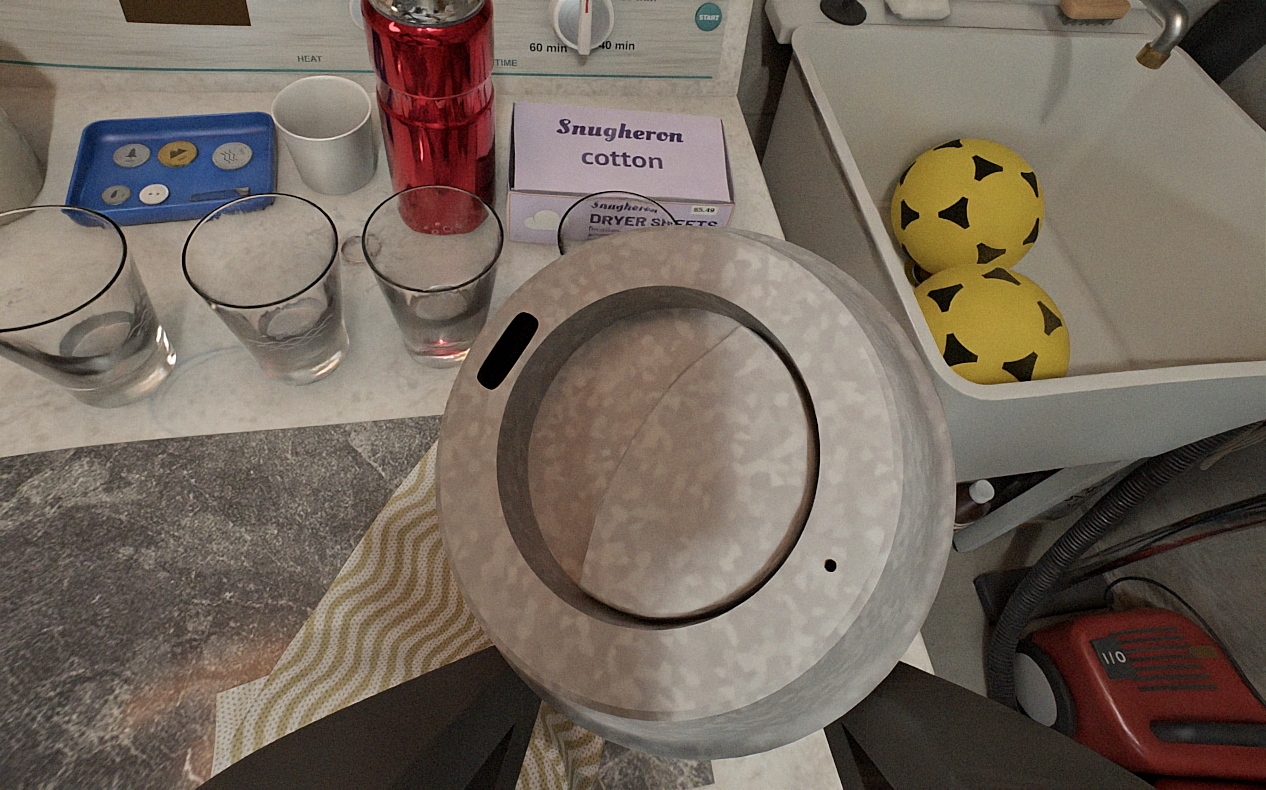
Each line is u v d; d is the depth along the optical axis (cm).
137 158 54.3
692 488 9.6
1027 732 8.3
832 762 39.2
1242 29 106.4
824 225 83.2
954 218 96.7
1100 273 111.1
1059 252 117.6
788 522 9.2
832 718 9.5
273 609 39.1
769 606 8.5
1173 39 70.4
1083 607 137.0
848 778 10.8
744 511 9.4
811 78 83.5
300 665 37.2
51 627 37.7
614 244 10.7
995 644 125.9
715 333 10.9
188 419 44.4
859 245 75.2
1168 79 100.8
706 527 9.4
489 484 9.9
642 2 63.2
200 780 35.1
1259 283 90.4
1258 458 117.1
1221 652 120.4
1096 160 111.8
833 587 8.4
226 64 58.9
